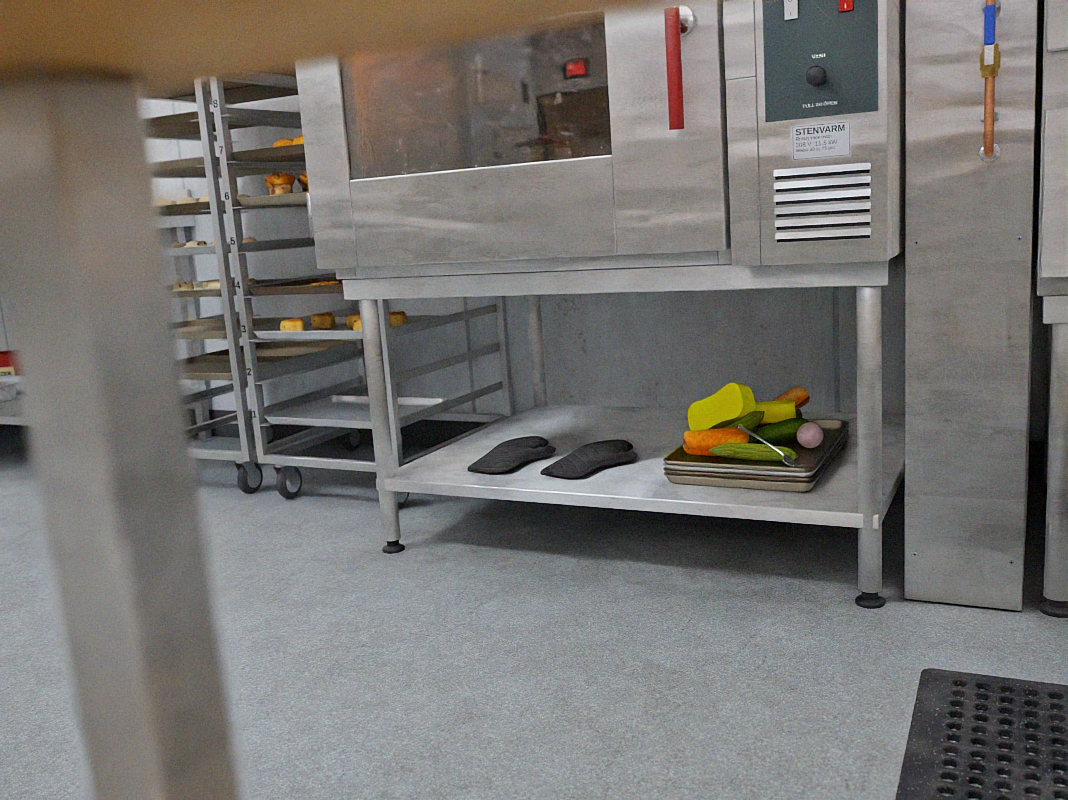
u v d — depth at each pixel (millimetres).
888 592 1997
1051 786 1306
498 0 248
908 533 1920
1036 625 1802
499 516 2681
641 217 1877
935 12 1716
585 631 1917
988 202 1739
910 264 1818
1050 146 1624
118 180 316
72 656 344
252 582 2312
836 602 1967
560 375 3240
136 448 326
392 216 2129
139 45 272
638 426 2782
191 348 3867
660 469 2321
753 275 1884
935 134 1755
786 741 1482
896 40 1720
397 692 1724
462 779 1443
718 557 2259
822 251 1740
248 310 2879
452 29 282
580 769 1447
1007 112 1698
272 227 3655
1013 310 1757
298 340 3709
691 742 1498
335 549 2505
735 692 1639
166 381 336
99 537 324
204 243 3204
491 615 2025
